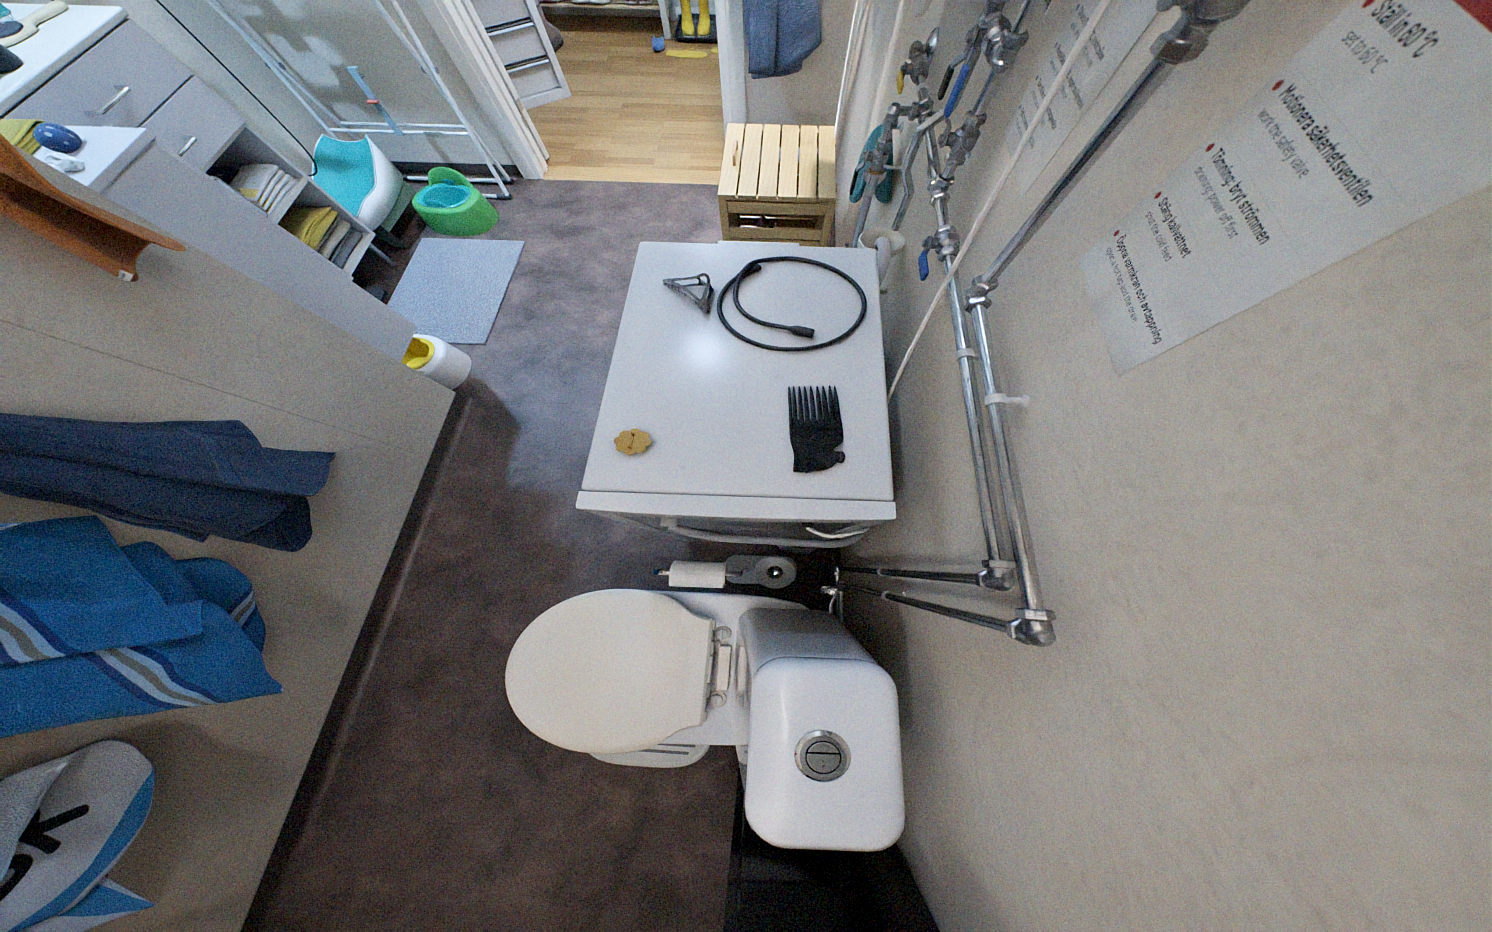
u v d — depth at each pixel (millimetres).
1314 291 193
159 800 783
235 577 865
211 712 851
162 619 725
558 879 1014
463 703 1154
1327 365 187
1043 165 396
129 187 725
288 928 975
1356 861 169
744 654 655
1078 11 361
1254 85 223
